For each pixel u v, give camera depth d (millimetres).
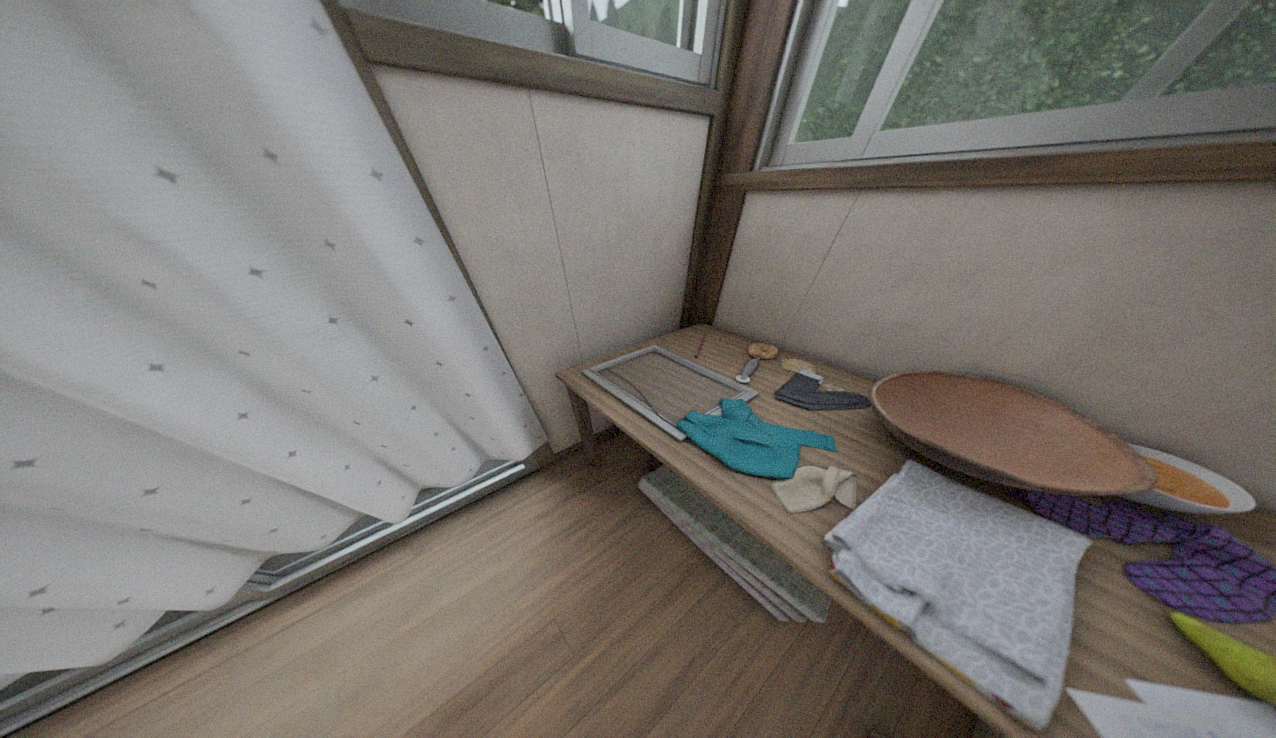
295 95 322
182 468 524
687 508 916
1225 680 303
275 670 735
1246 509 404
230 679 722
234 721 664
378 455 758
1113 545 418
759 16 584
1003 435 566
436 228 508
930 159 527
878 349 749
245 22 281
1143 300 445
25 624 517
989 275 546
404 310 515
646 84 570
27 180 275
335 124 358
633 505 1101
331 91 348
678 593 858
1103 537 427
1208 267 398
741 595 851
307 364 489
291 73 315
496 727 649
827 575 393
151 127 315
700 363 878
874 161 590
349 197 390
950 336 632
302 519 724
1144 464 421
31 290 323
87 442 432
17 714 674
